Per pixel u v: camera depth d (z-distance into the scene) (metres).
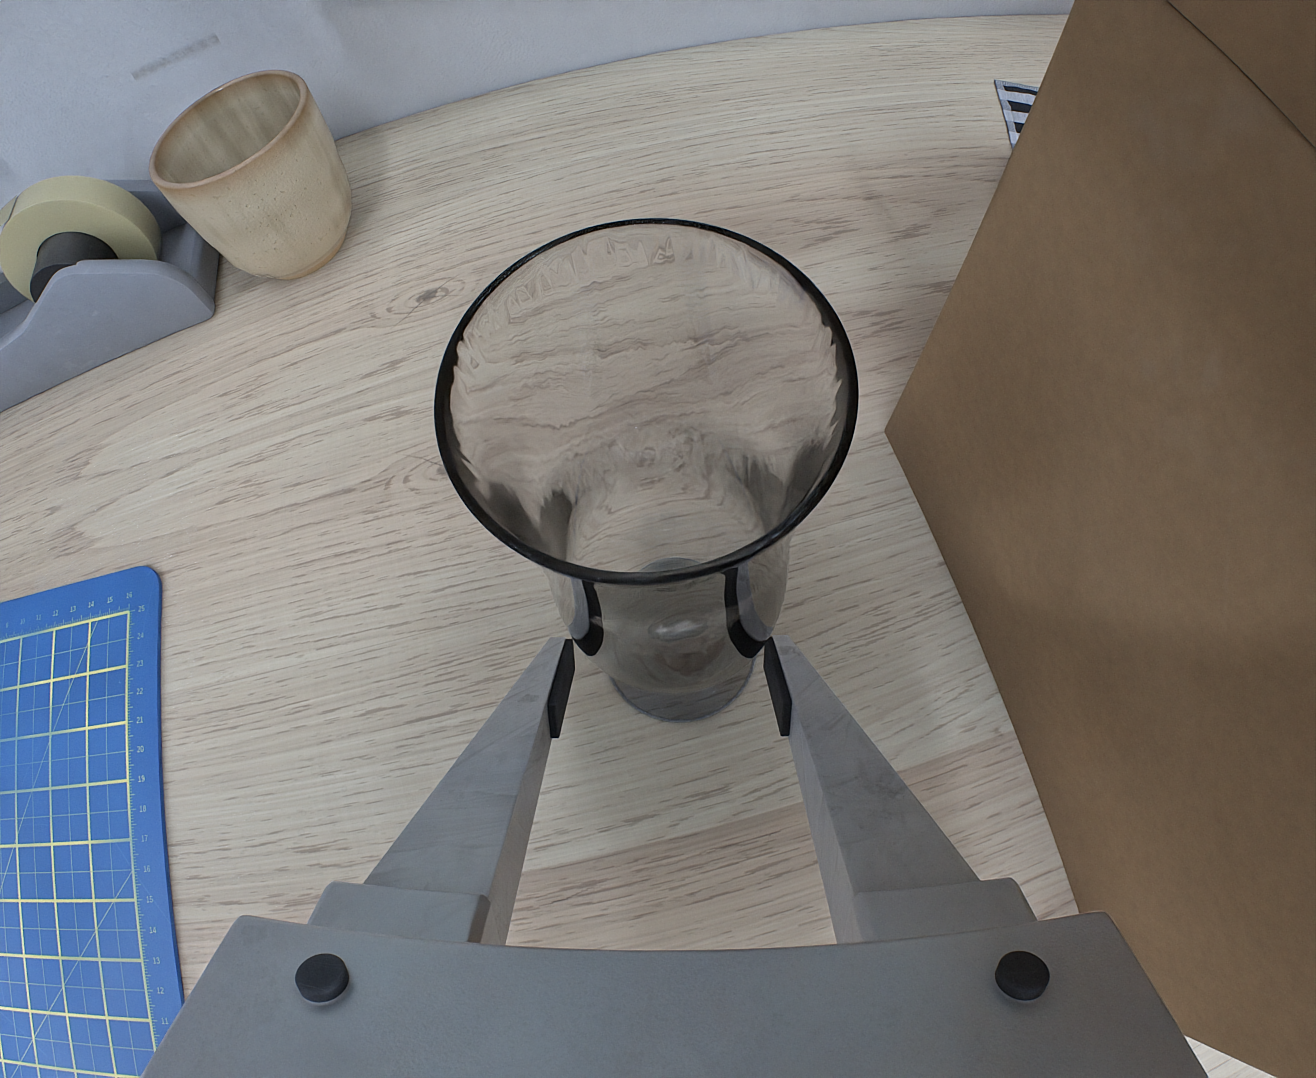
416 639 0.263
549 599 0.264
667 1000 0.066
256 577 0.277
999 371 0.181
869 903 0.089
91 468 0.305
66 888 0.232
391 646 0.262
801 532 0.266
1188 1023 0.149
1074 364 0.148
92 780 0.248
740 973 0.069
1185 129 0.093
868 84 0.353
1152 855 0.160
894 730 0.238
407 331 0.313
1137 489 0.139
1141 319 0.122
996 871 0.218
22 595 0.284
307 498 0.287
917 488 0.261
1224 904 0.131
